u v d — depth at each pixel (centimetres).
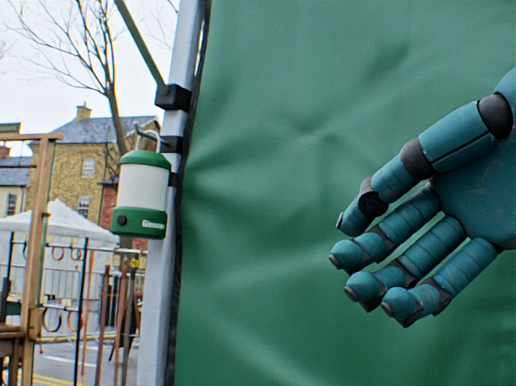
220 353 96.8
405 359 88.2
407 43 95.2
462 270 32.7
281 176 98.2
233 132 101.9
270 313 95.4
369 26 97.9
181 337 99.9
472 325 87.5
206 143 103.4
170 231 103.7
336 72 99.7
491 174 32.4
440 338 87.5
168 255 103.3
